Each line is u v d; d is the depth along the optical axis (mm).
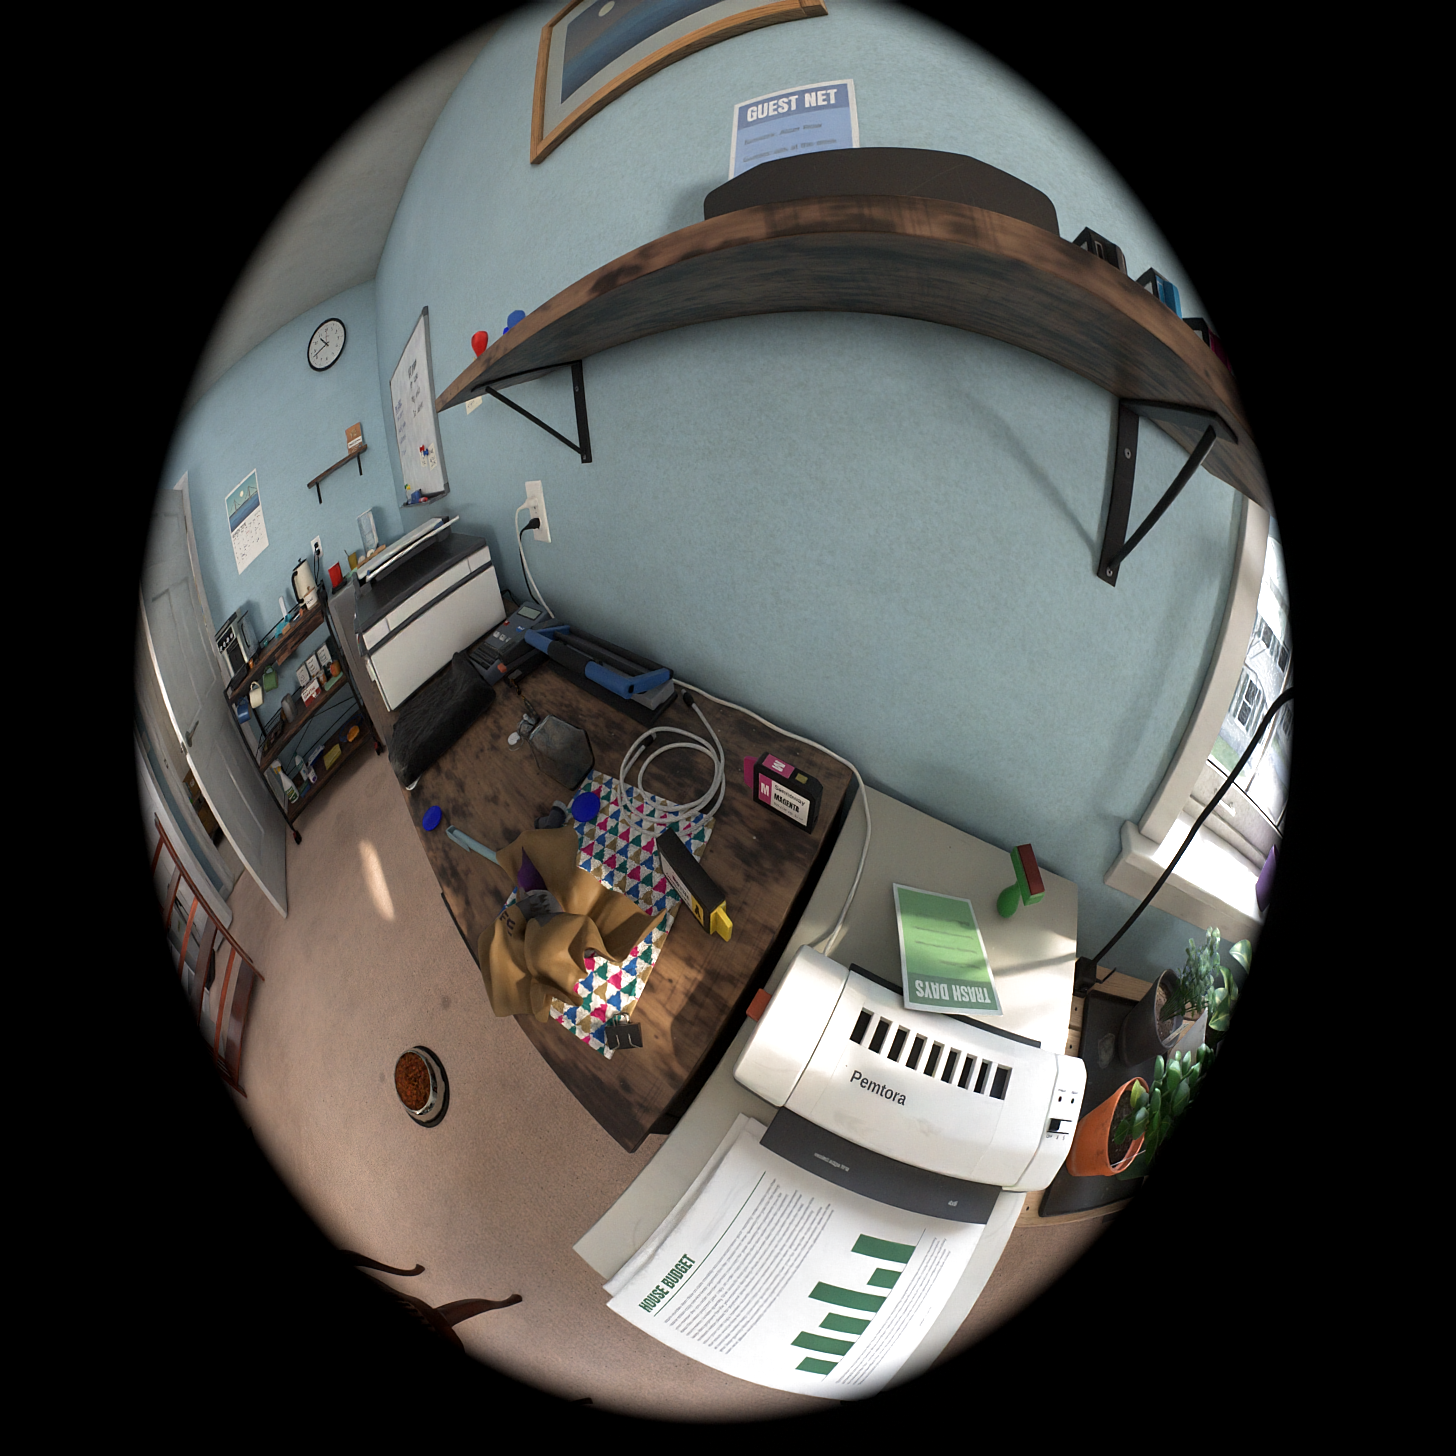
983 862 383
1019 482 247
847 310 264
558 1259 346
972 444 264
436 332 702
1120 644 218
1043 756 328
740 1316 89
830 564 421
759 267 171
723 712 588
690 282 199
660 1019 298
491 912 368
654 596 626
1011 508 263
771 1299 101
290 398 750
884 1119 179
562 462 619
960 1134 146
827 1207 165
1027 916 315
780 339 327
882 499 349
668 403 445
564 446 597
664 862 371
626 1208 176
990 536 290
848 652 456
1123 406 127
